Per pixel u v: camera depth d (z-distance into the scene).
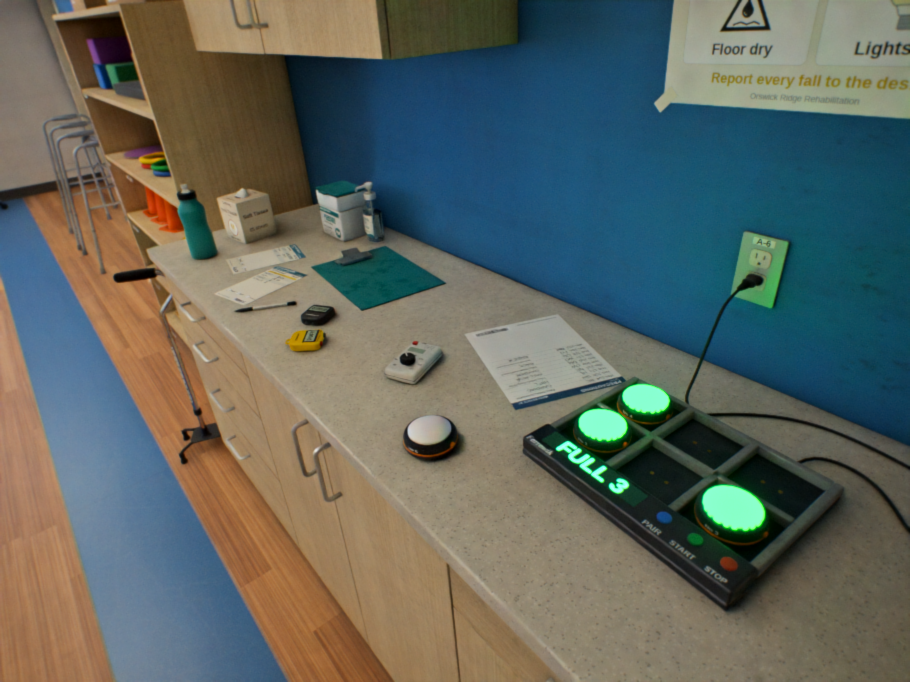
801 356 0.917
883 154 0.736
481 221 1.427
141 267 4.080
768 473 0.790
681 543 0.673
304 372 1.105
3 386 2.818
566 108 1.098
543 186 1.220
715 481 0.766
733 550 0.687
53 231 4.931
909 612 0.620
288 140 2.032
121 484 2.167
